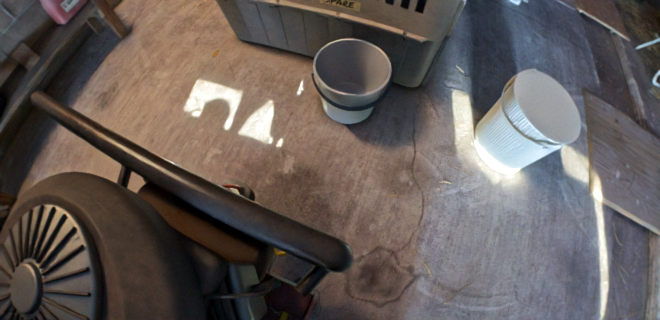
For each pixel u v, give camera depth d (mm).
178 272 257
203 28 1330
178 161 1039
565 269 822
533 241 875
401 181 984
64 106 300
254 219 233
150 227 265
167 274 243
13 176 1047
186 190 244
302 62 1200
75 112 294
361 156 1024
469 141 1037
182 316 232
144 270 231
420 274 862
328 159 1023
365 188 979
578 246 849
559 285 802
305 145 1047
